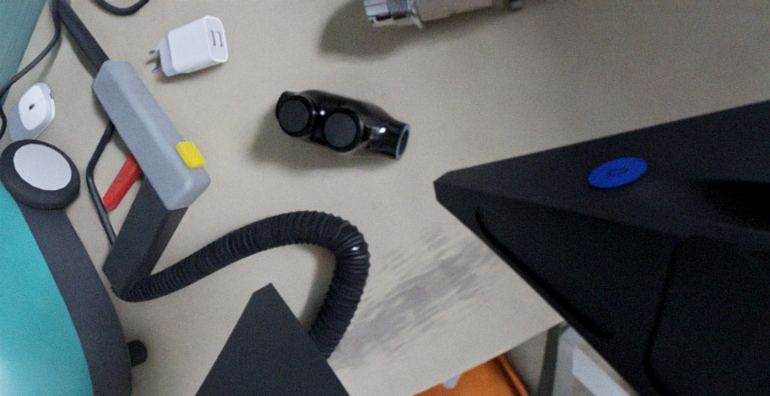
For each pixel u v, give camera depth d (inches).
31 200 19.80
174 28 15.93
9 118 25.97
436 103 8.99
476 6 7.21
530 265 2.05
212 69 14.78
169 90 16.57
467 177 2.54
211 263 14.69
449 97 8.70
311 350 2.15
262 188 13.71
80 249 19.73
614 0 5.35
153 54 17.00
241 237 13.53
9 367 15.70
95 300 18.37
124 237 17.75
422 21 8.34
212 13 14.41
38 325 16.81
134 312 19.69
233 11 13.70
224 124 14.68
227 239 14.07
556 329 21.75
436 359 9.31
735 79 3.87
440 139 9.02
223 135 14.77
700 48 4.26
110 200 18.76
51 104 22.96
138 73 17.83
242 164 14.26
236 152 14.41
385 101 10.10
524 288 7.49
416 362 9.78
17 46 24.78
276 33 12.54
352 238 10.57
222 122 14.74
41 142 22.02
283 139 12.87
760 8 3.41
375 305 10.76
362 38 10.35
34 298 17.40
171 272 16.30
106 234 20.81
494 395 29.30
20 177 20.04
